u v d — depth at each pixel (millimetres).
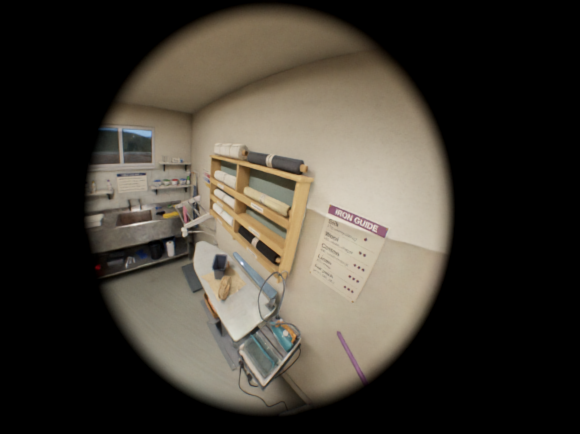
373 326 581
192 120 2292
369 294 597
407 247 471
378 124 499
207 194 1975
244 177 1133
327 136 677
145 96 1335
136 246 2204
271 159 839
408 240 468
